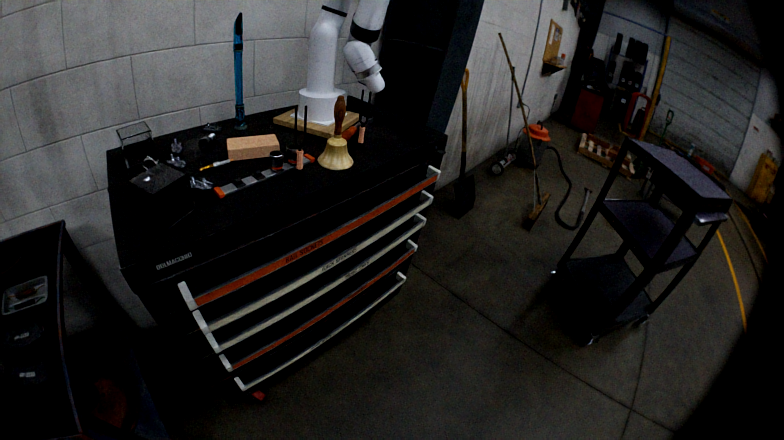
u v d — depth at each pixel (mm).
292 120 830
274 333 694
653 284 1318
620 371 817
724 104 3598
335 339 1023
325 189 588
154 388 785
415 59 1249
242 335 535
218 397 842
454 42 1021
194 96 844
